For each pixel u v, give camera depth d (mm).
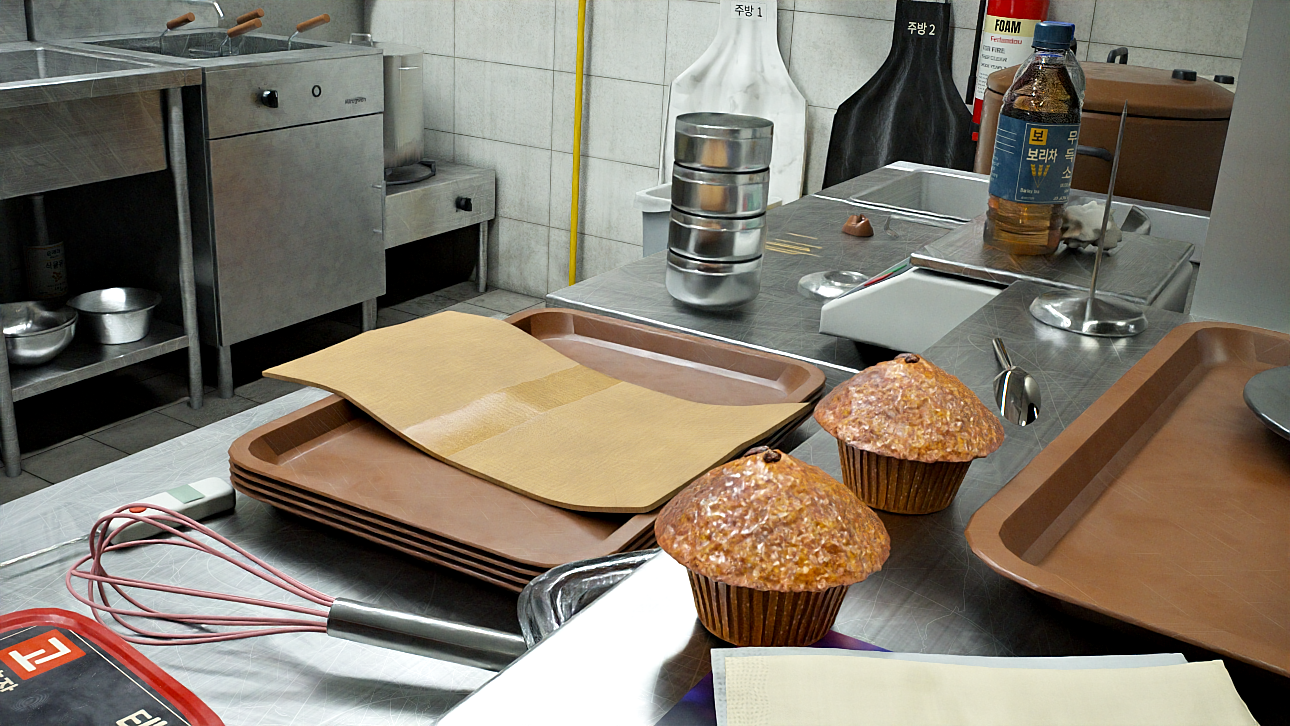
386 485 843
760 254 1319
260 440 858
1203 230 1886
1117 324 814
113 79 2666
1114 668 417
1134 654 457
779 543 421
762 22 3420
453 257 4298
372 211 3462
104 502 843
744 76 3459
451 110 4125
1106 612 444
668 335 1106
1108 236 1193
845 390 559
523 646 655
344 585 760
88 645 523
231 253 3065
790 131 3445
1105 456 607
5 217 2952
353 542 811
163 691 497
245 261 3109
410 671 680
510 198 4096
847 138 3366
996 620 476
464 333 1069
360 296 3500
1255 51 809
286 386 3303
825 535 425
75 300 2995
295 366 993
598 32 3744
